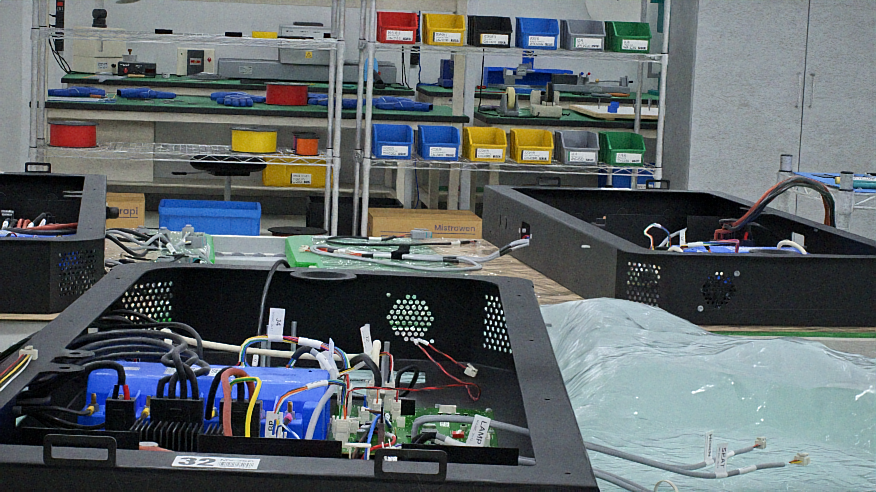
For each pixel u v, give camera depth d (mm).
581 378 2016
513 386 2098
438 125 8370
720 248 3221
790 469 1778
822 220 8074
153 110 8190
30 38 7617
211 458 1302
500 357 2185
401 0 8293
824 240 3256
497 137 8140
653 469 1752
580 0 11189
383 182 11187
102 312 1862
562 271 3122
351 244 3550
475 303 2207
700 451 1837
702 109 7955
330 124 8204
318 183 10767
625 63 11266
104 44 10640
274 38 7808
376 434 1790
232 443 1487
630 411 1934
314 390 1777
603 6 10897
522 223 3392
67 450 1309
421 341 2148
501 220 3539
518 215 3415
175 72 10970
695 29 7933
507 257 3454
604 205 3731
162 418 1688
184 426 1657
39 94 8051
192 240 3365
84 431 1486
